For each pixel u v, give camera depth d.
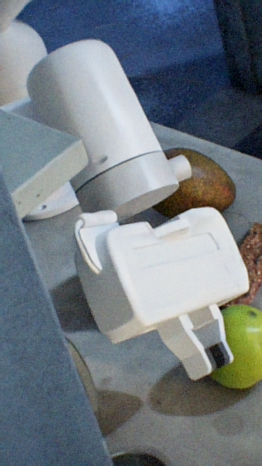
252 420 0.983
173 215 1.182
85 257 0.801
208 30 3.325
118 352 1.085
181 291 0.854
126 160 0.868
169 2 3.510
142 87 3.167
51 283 1.184
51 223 1.262
